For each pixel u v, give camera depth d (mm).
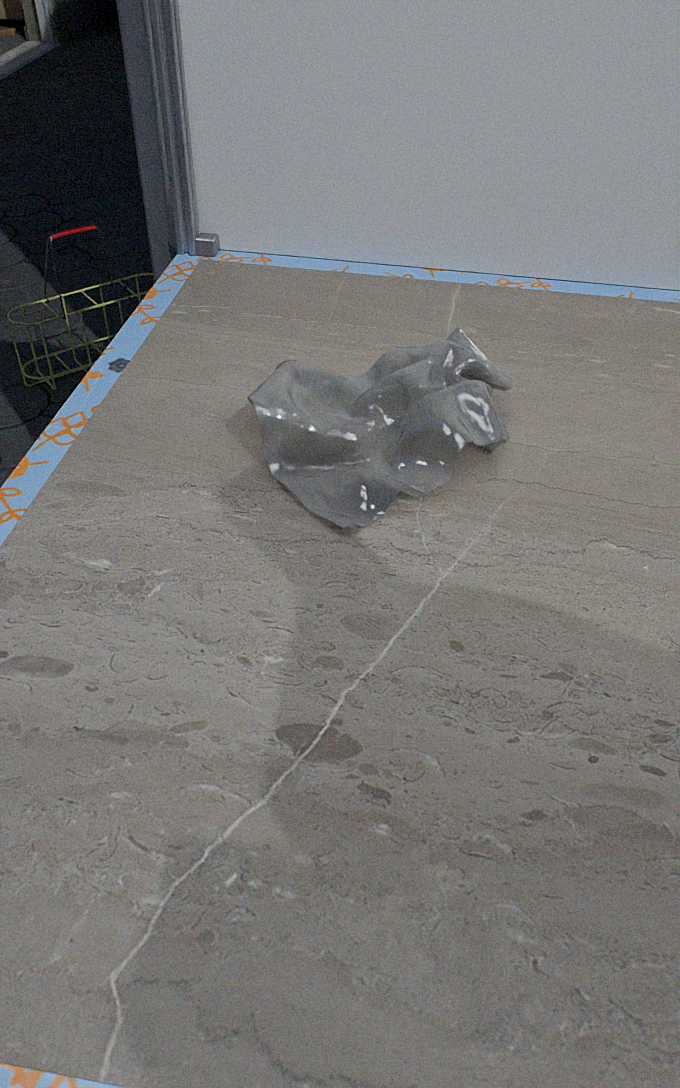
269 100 798
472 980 363
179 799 424
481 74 756
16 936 373
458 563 553
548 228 833
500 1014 354
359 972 365
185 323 781
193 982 360
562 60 739
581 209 816
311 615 517
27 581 533
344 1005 355
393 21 741
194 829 412
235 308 804
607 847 409
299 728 456
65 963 365
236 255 892
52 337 2390
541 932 379
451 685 480
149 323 781
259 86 792
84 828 411
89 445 640
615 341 772
